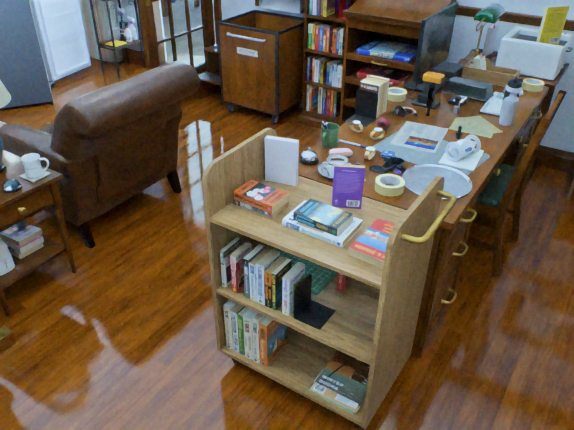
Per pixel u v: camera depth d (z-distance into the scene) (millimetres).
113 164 3003
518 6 3586
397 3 3692
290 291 1967
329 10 4075
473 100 3008
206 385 2319
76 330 2580
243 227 1905
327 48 4181
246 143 2009
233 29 4275
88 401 2247
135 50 5744
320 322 1996
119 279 2891
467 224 2415
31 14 4438
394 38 4073
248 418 2185
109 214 3409
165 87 2878
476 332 2586
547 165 3948
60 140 2708
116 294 2793
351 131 2663
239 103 4600
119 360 2430
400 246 1634
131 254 3071
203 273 2937
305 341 2377
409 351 2294
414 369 2398
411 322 2137
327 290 2144
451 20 3134
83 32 5391
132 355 2454
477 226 3324
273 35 4099
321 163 2387
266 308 2057
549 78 3266
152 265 2991
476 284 2875
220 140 4296
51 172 2630
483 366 2415
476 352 2482
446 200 2138
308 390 2160
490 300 2773
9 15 4380
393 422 2174
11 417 2181
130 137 3011
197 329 2591
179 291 2815
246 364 2280
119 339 2535
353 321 2003
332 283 2179
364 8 3702
